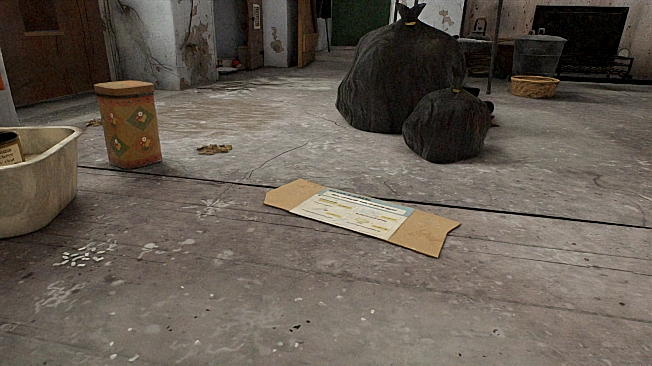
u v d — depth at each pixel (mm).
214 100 1880
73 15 1793
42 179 692
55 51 1723
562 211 844
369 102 1362
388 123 1374
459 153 1125
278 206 827
